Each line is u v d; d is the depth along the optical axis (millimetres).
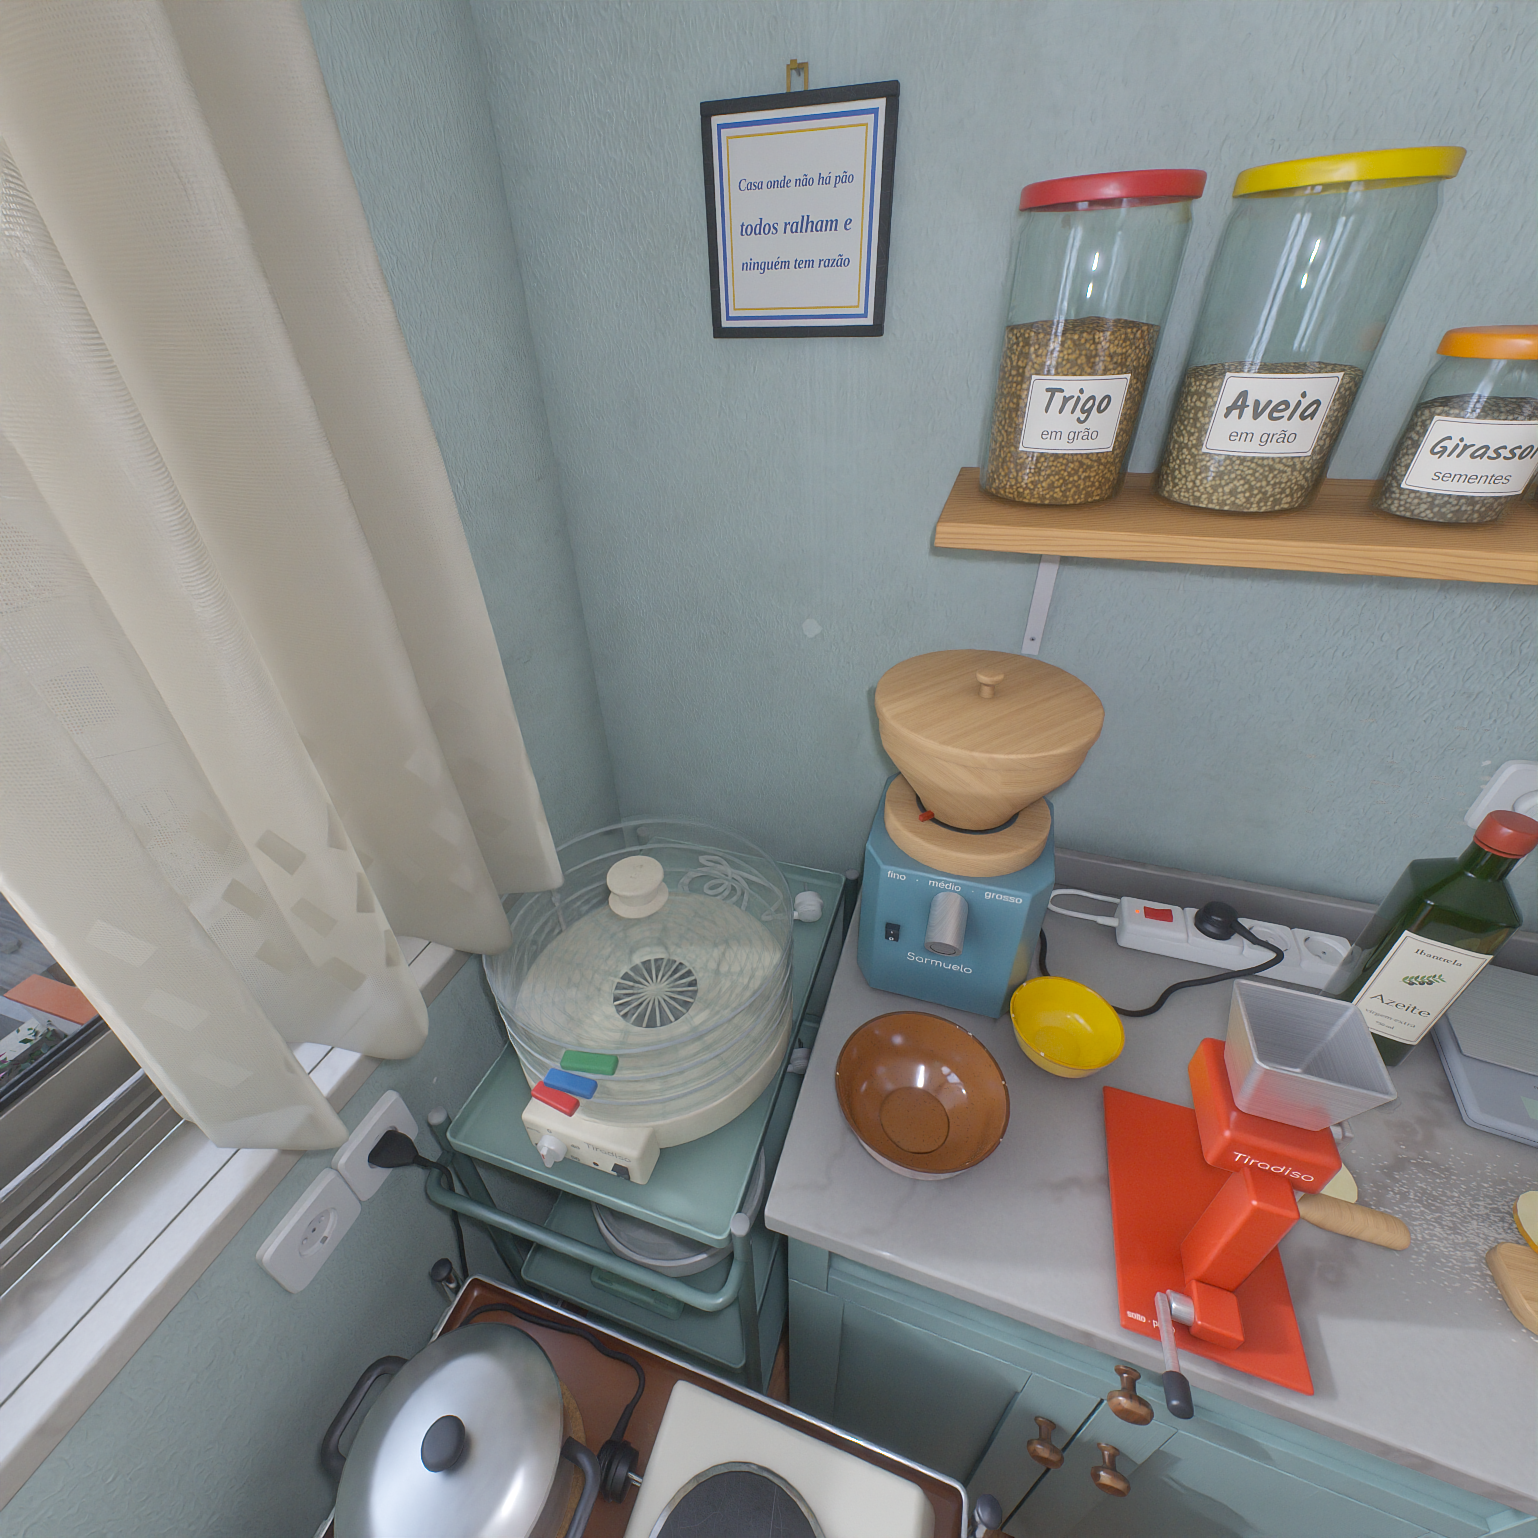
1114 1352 530
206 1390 598
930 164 583
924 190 593
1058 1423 716
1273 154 521
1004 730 578
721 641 901
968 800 598
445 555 519
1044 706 608
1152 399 622
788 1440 629
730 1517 584
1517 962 766
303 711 539
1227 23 495
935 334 646
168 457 442
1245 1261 491
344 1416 621
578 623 939
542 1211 1116
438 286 637
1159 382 614
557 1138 676
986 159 571
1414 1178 607
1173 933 784
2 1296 532
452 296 653
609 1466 636
